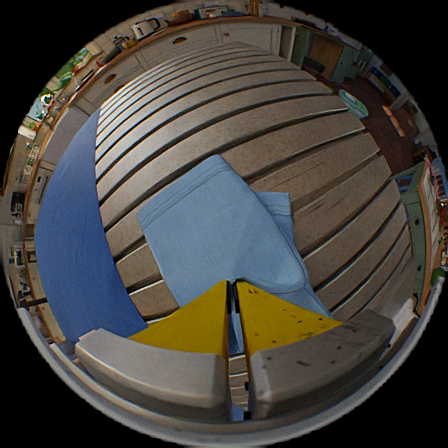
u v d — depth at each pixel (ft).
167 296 0.424
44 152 1.086
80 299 0.494
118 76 1.244
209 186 0.394
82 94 0.949
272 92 0.425
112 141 0.509
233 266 0.338
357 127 0.368
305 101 0.405
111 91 1.509
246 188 0.371
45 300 1.710
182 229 0.412
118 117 0.526
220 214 0.372
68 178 0.567
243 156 0.421
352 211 0.367
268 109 0.422
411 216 0.877
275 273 0.319
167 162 0.451
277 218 0.392
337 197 0.378
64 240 0.535
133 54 0.891
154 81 0.528
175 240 0.417
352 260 0.375
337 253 0.368
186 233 0.405
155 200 0.439
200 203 0.400
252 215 0.353
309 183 0.392
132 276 0.445
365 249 0.359
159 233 0.430
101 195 0.489
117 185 0.492
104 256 0.466
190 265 0.391
